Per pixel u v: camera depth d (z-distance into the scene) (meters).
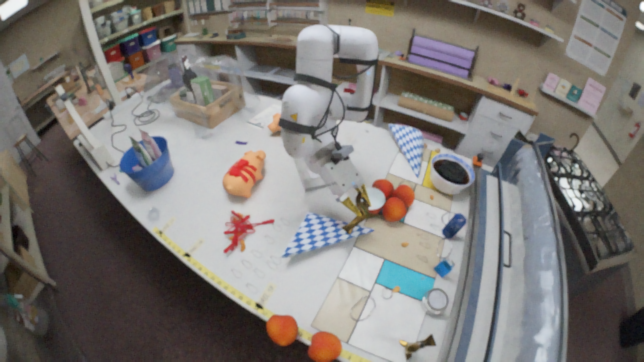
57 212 1.586
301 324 0.504
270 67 2.606
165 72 4.142
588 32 0.977
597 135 3.261
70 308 1.009
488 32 1.477
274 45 2.101
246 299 0.536
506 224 0.709
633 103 2.153
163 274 1.375
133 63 4.103
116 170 0.833
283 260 0.620
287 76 2.399
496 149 1.812
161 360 0.976
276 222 0.704
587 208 0.824
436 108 1.933
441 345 0.462
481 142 1.849
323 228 0.627
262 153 0.805
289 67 2.609
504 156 0.796
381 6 1.737
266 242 0.655
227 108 1.075
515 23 1.310
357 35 0.480
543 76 1.441
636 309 0.859
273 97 2.907
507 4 1.170
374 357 0.451
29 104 2.171
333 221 0.649
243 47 2.427
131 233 1.566
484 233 0.672
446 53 1.671
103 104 1.256
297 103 0.465
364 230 0.677
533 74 1.483
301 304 0.538
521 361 0.291
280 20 2.217
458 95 1.968
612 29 0.810
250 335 1.178
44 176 1.936
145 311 1.170
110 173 0.819
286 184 0.812
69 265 1.246
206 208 0.726
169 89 1.325
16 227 1.071
